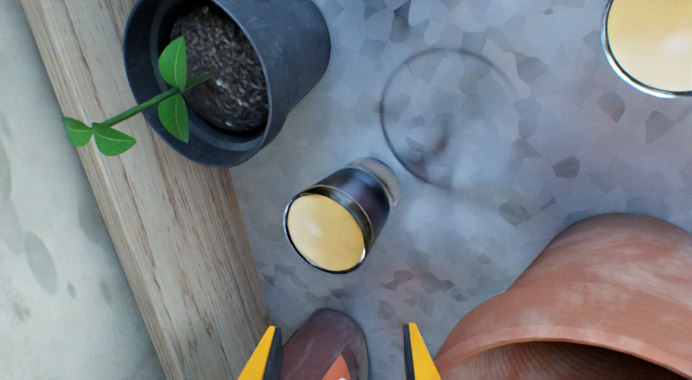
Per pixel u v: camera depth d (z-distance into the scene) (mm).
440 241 359
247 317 473
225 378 455
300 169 386
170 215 394
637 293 204
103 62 340
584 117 284
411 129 333
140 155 368
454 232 351
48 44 317
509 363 298
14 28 327
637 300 200
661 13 197
